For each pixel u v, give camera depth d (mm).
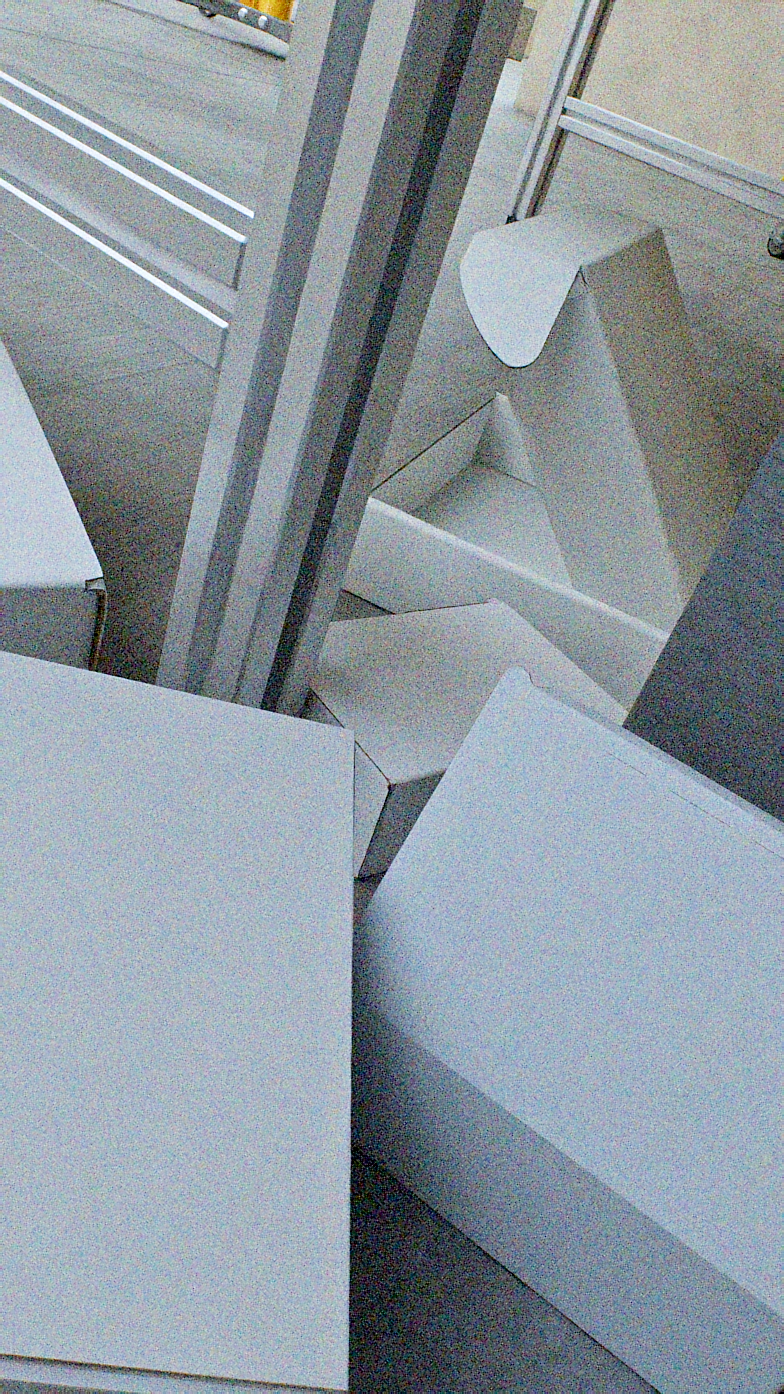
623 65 3943
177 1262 198
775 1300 270
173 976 249
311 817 309
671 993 283
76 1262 192
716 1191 276
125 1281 192
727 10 3671
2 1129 208
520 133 3439
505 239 527
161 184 361
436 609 536
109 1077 224
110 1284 191
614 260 578
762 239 3006
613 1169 285
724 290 2028
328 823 309
